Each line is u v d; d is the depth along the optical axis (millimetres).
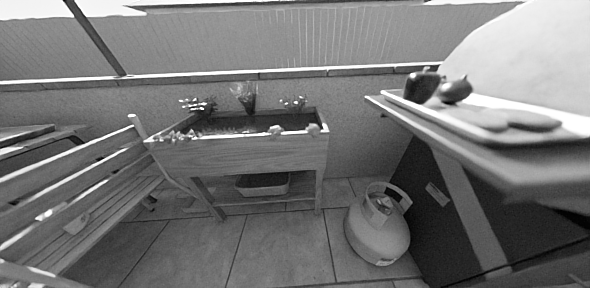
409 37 2780
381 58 2972
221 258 782
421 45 2871
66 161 414
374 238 602
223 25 2525
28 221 365
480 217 421
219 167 629
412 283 670
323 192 1134
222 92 780
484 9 2588
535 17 297
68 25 2418
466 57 420
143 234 907
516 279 424
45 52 2616
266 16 2485
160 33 2544
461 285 484
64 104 773
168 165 606
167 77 711
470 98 386
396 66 740
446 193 517
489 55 370
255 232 892
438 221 554
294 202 1066
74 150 427
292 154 607
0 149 557
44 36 2485
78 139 760
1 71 2753
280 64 2938
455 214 490
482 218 417
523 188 159
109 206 625
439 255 558
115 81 712
